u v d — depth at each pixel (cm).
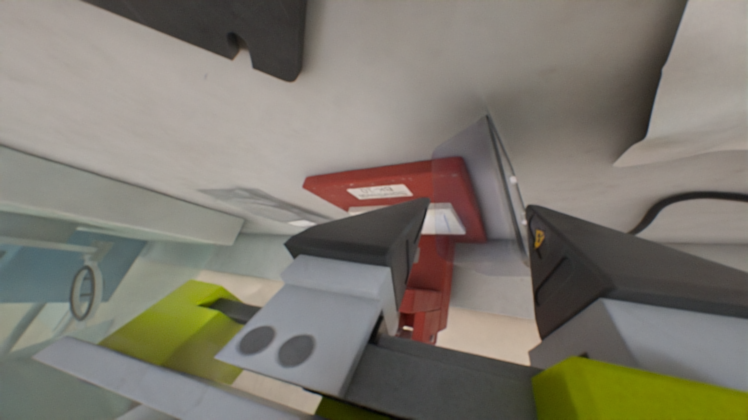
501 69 10.2
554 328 5.3
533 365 6.0
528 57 9.6
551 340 5.3
